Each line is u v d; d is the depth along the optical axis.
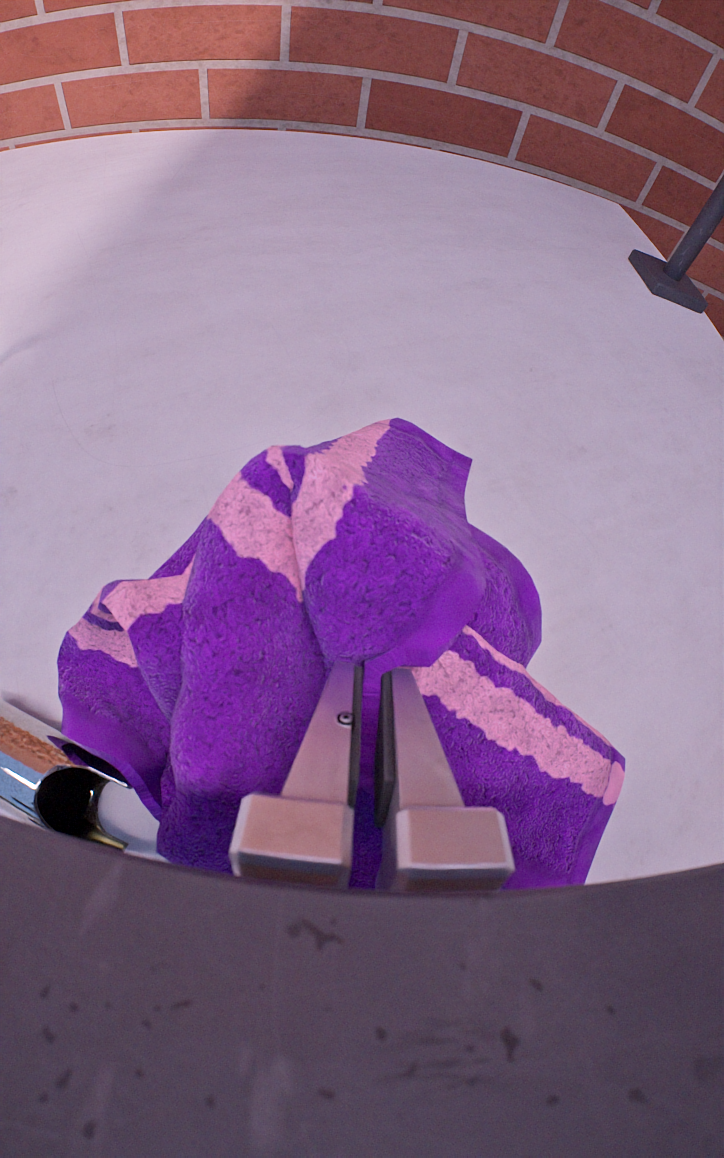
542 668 0.148
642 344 0.246
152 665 0.096
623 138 0.374
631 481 0.190
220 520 0.101
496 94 0.363
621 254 0.312
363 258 0.245
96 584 0.144
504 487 0.179
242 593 0.096
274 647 0.099
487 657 0.111
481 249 0.270
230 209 0.264
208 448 0.172
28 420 0.171
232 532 0.100
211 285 0.220
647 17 0.243
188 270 0.225
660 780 0.133
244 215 0.261
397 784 0.069
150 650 0.095
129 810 0.116
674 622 0.161
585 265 0.286
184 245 0.238
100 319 0.202
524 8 0.269
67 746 0.104
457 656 0.109
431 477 0.158
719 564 0.176
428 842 0.054
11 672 0.128
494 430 0.192
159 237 0.242
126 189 0.277
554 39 0.291
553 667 0.148
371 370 0.200
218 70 0.356
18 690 0.126
